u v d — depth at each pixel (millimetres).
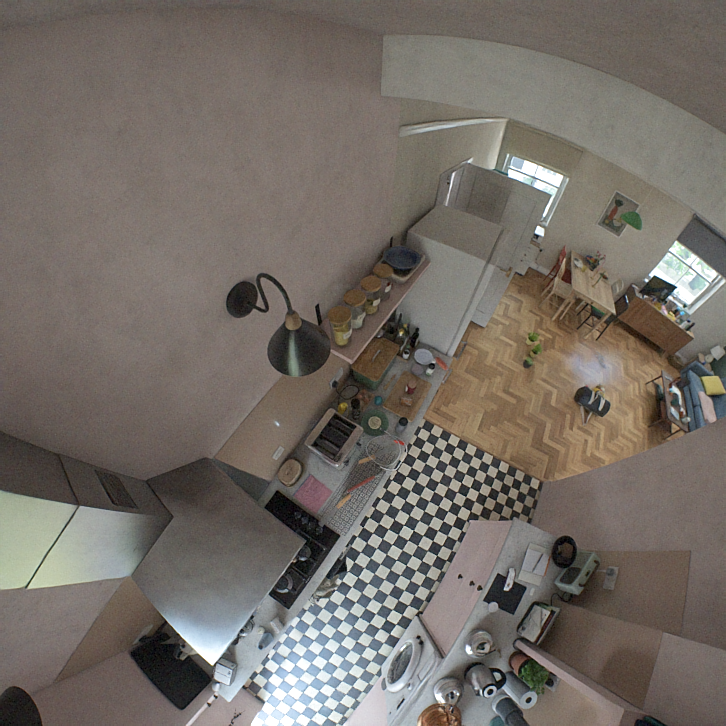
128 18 121
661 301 2996
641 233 2685
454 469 2472
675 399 2349
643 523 933
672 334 2961
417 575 1916
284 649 1475
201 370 693
